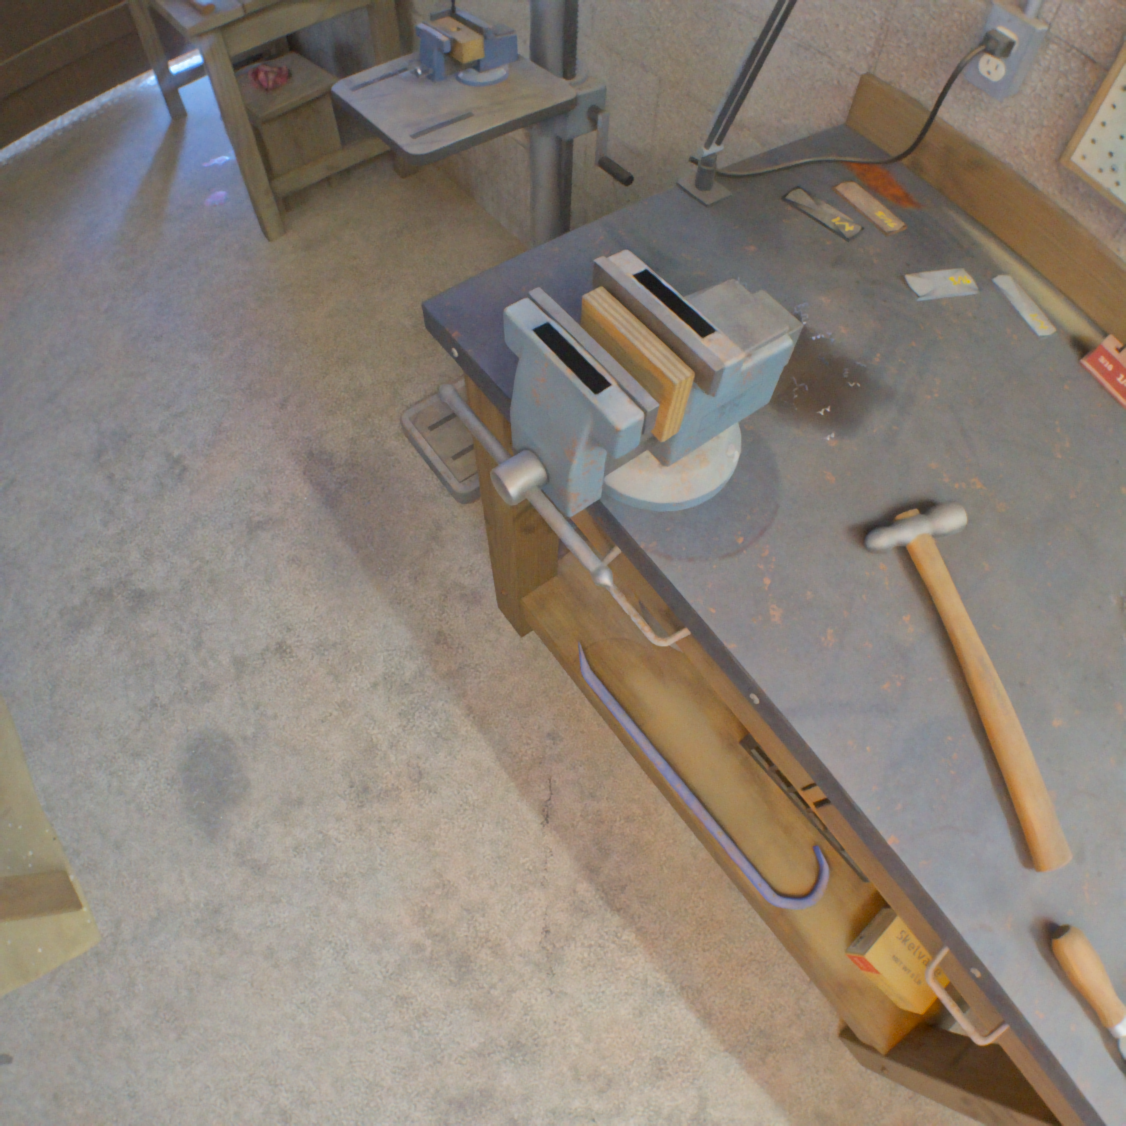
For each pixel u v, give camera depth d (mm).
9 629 1520
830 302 737
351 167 2177
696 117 1173
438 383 1796
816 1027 1209
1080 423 683
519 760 1428
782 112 1014
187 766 1407
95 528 1631
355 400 1775
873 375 697
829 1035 1202
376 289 1933
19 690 1460
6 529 1630
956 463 656
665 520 626
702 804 1187
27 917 1127
